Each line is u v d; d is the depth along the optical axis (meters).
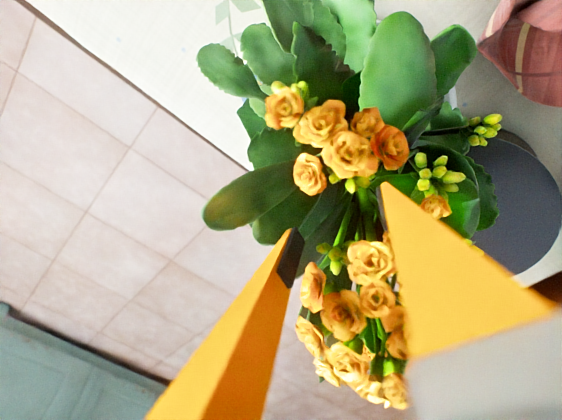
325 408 1.853
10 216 1.192
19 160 1.052
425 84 0.146
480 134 0.167
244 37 0.182
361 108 0.151
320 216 0.215
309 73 0.144
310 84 0.147
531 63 0.311
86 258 1.289
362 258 0.112
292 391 1.768
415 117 0.143
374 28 0.181
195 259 1.253
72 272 1.342
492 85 0.332
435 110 0.156
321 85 0.152
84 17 0.327
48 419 1.344
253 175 0.129
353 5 0.180
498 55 0.309
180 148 0.990
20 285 1.415
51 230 1.217
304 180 0.125
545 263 0.457
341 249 0.144
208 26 0.317
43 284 1.400
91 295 1.418
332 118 0.115
